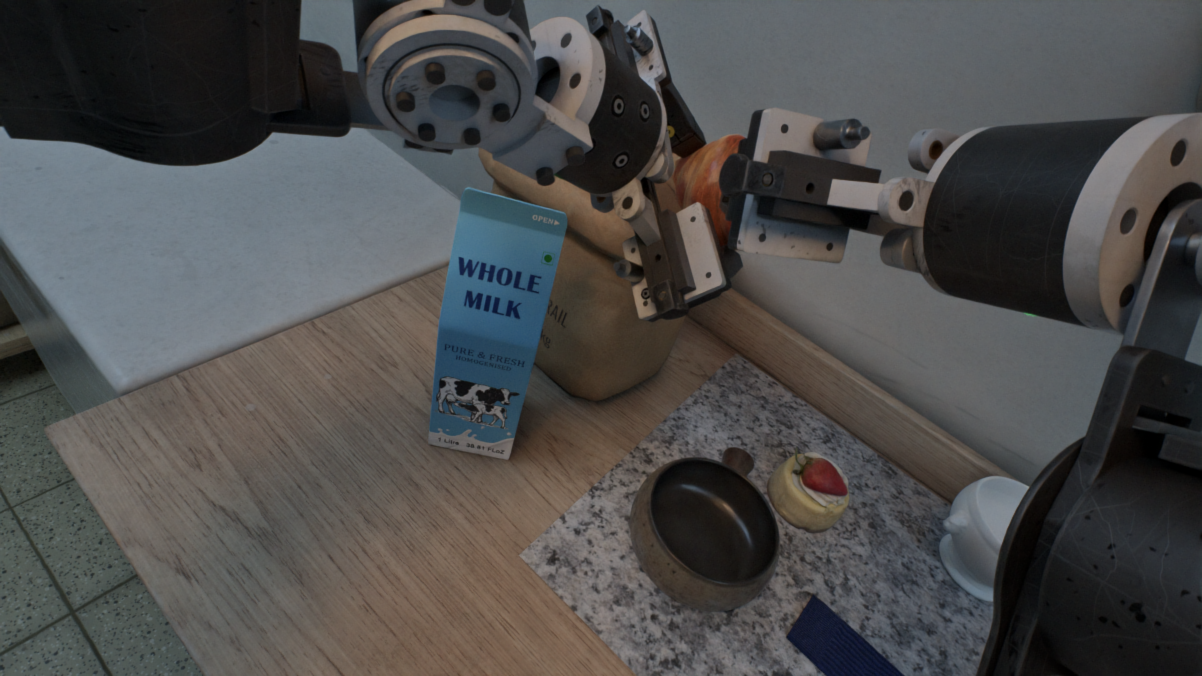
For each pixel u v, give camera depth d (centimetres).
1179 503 11.9
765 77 64.0
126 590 114.0
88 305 60.0
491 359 46.7
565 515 53.4
